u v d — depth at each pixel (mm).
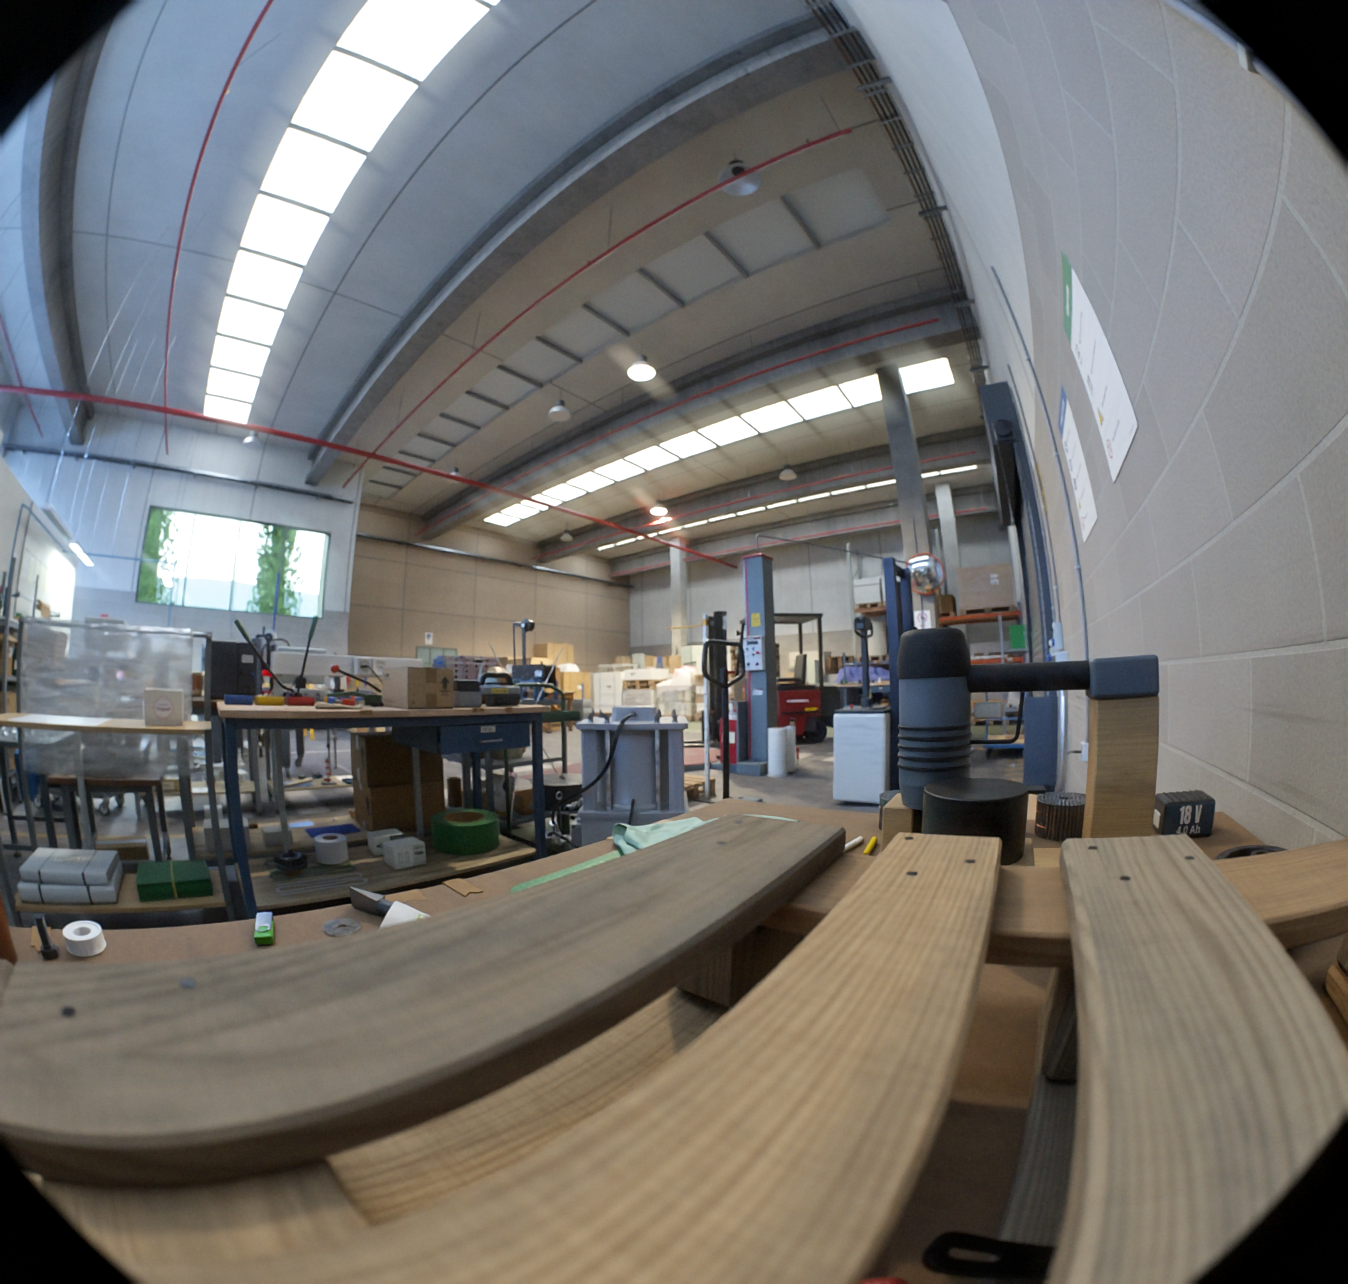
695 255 5124
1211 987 64
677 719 1984
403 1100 82
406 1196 102
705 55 2258
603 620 20081
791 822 354
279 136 2124
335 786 3298
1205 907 105
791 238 4722
